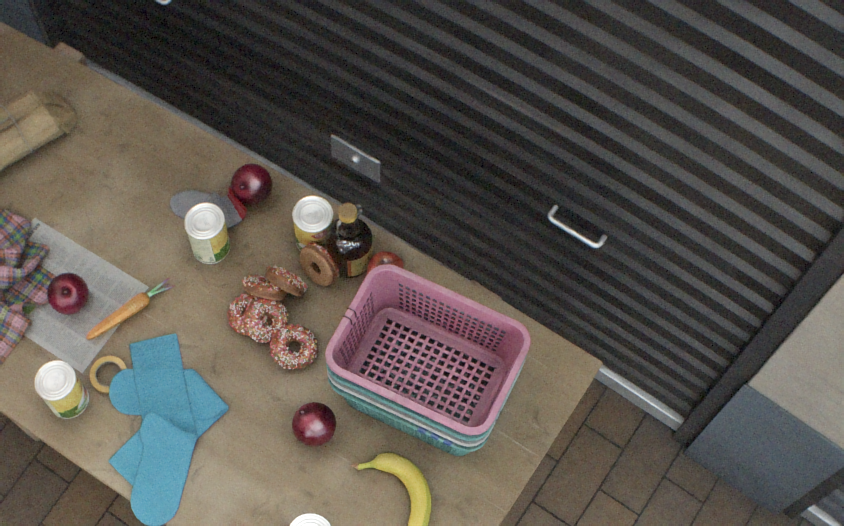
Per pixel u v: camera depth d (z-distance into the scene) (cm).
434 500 195.6
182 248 206.7
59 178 210.3
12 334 201.3
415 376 197.6
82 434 197.6
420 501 192.0
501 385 183.7
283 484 195.9
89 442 197.3
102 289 204.5
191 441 195.7
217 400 197.7
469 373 191.6
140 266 205.7
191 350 201.7
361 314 185.2
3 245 204.3
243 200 205.1
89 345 201.7
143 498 194.4
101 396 199.4
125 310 200.4
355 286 205.2
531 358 202.3
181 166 211.0
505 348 188.1
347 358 188.7
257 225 208.0
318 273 202.3
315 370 201.1
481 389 197.2
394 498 195.6
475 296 205.1
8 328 200.7
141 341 201.6
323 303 204.3
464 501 195.7
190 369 199.8
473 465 197.3
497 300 204.9
